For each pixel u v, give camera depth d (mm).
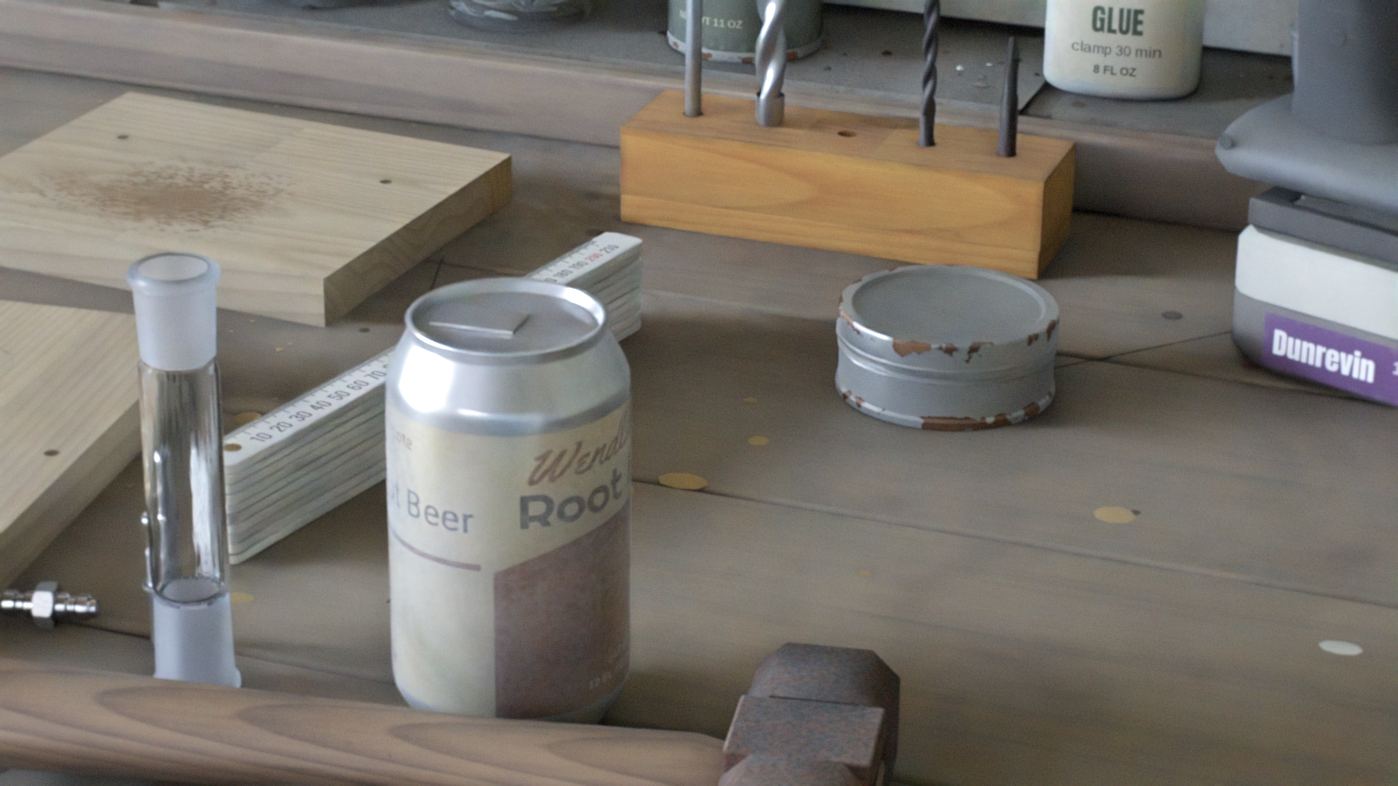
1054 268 1256
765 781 822
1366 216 1140
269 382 1147
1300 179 1132
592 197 1322
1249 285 1157
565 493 873
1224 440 1111
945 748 917
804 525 1047
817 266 1255
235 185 1275
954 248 1251
